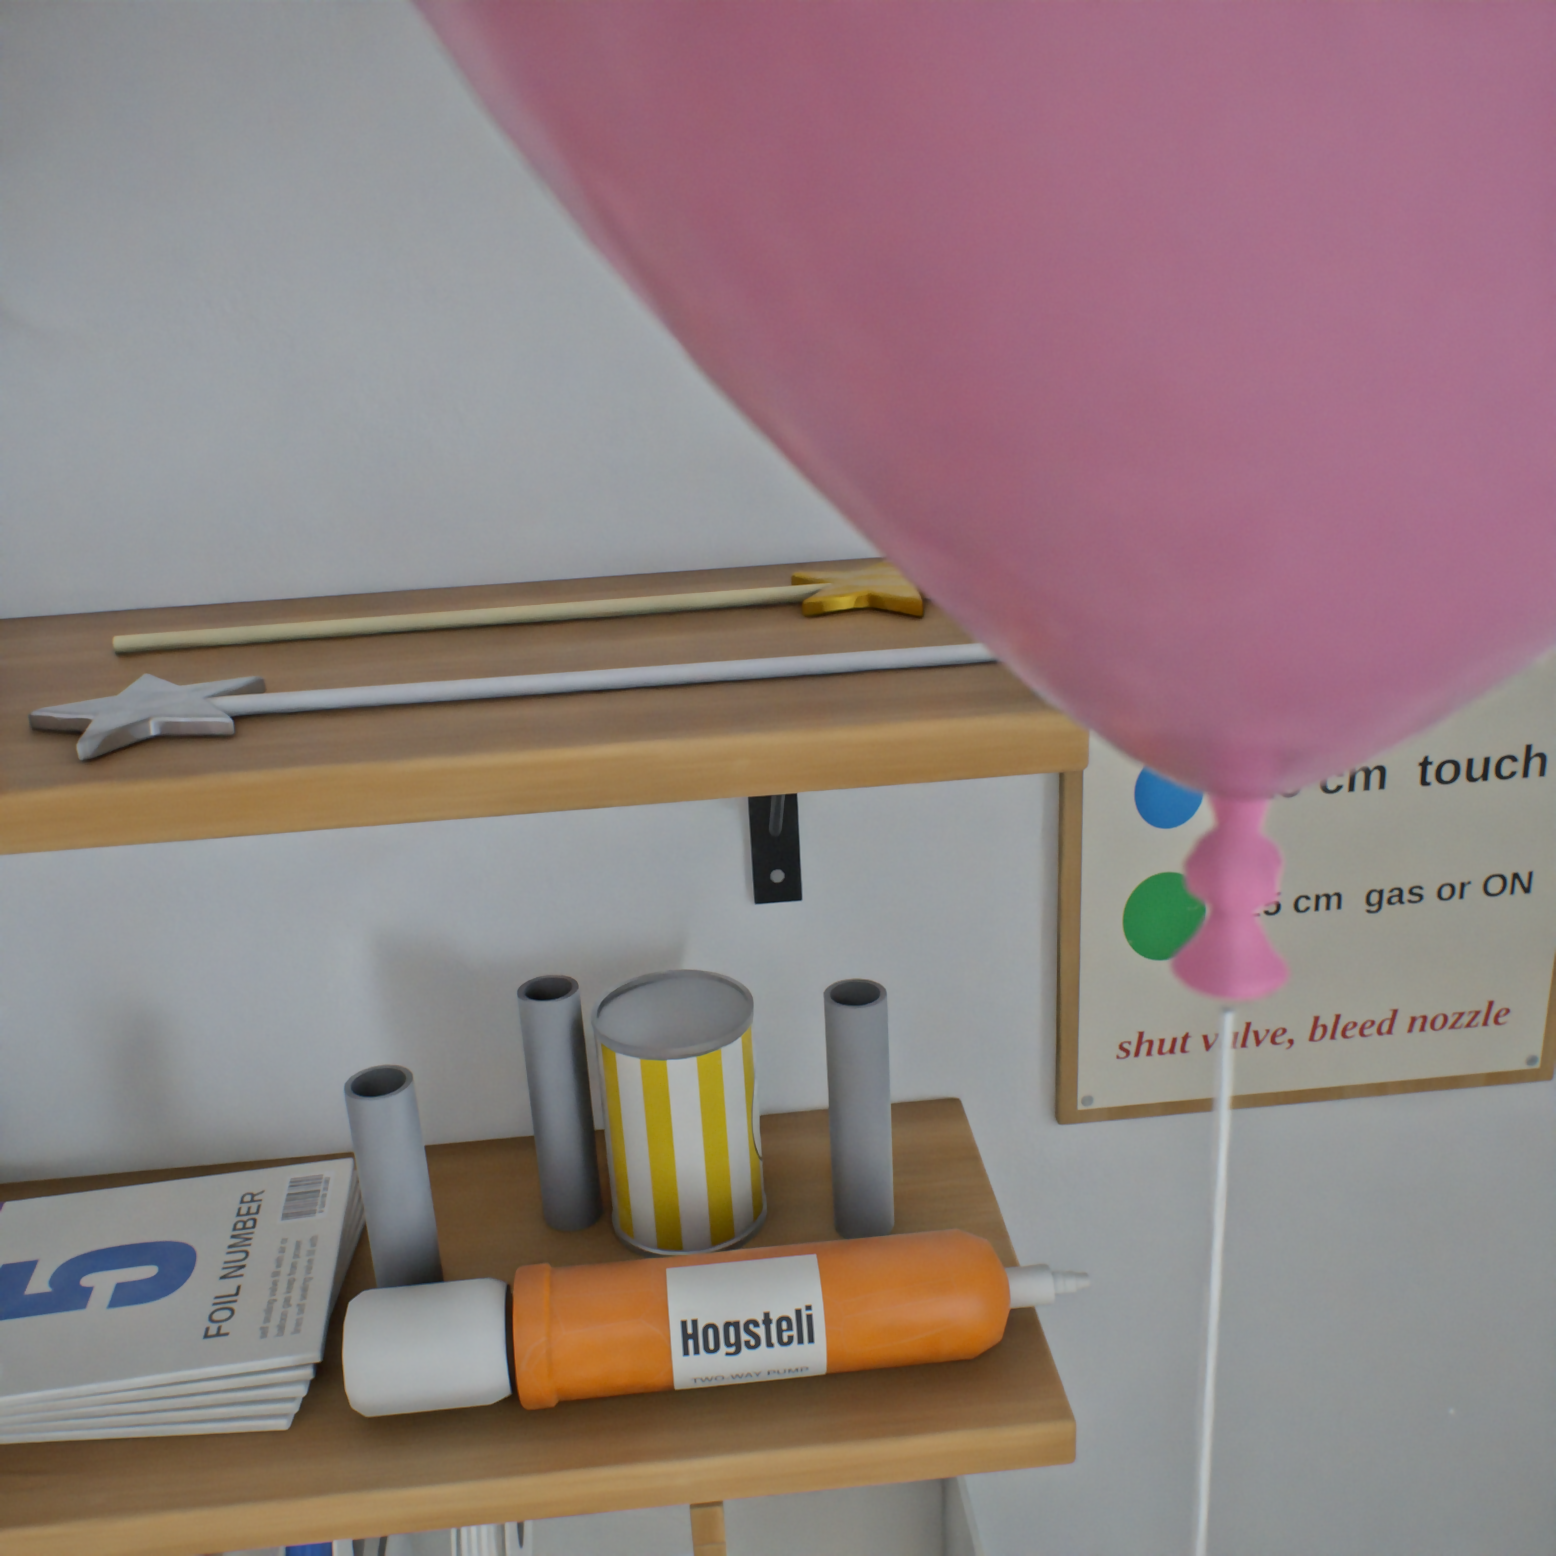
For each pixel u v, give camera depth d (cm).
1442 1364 93.1
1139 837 78.4
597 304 68.8
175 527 70.6
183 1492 60.7
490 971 79.4
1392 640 18.0
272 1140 81.7
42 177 65.3
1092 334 14.5
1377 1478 95.8
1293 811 78.6
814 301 15.9
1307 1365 92.3
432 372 69.2
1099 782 77.2
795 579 67.6
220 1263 69.6
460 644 62.7
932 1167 77.8
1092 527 17.0
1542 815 79.8
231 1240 71.1
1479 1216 89.6
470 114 65.8
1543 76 11.7
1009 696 53.0
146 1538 59.9
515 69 16.3
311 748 51.7
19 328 67.2
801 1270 63.3
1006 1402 62.8
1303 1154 87.2
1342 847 79.5
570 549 72.4
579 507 71.7
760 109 14.0
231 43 64.1
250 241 66.8
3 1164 80.9
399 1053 80.5
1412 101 12.0
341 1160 76.6
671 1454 61.2
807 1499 87.8
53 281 66.7
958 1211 74.4
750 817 77.0
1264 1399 93.0
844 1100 70.2
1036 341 14.8
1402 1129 87.1
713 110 14.4
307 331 68.2
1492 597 17.4
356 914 77.7
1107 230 13.5
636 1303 62.3
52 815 49.8
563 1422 63.0
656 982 74.4
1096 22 12.0
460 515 71.4
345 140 65.7
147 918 76.9
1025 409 15.7
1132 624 18.5
